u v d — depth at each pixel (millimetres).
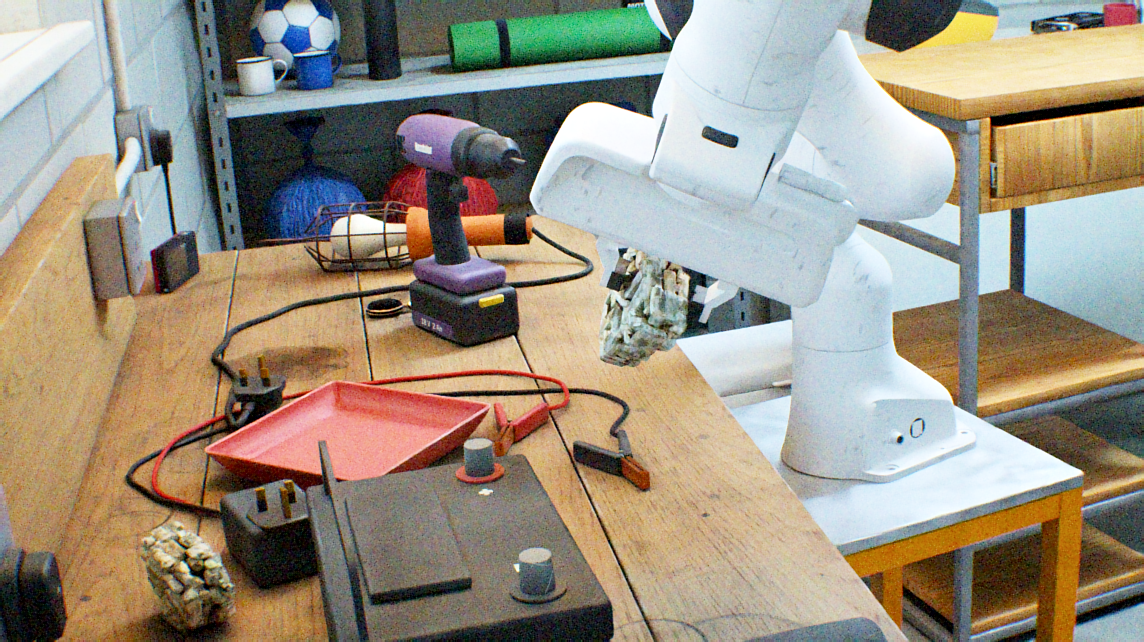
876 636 844
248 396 1374
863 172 1501
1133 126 2382
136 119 2056
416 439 1300
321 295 1776
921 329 2800
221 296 1804
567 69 3370
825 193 942
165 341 1648
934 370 2590
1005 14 4017
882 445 1626
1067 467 1608
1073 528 1607
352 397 1379
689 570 1055
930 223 3404
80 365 1338
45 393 1169
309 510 826
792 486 1618
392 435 1312
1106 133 2365
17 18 1595
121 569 1111
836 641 840
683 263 986
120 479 1279
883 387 1618
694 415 1333
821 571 1038
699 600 1012
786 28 838
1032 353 2634
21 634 787
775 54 851
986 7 3513
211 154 3685
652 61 3400
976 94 2275
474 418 1282
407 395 1348
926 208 1512
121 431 1390
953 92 2302
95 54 1942
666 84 898
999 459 1643
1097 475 2642
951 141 2355
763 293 986
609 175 960
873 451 1621
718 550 1081
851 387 1608
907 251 3414
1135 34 2811
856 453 1616
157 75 2658
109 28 2045
